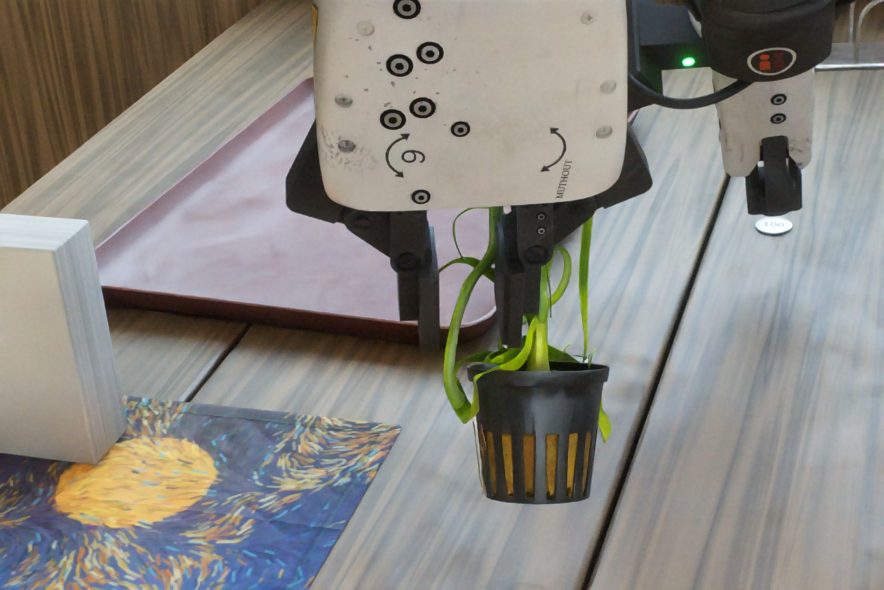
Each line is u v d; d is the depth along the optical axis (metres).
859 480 0.777
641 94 0.813
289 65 1.379
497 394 0.597
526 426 0.593
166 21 1.668
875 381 0.856
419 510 0.781
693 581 0.717
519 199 0.533
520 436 0.595
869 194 1.064
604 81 0.501
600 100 0.505
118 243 1.048
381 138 0.508
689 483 0.785
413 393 0.879
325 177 0.524
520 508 0.776
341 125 0.505
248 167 1.175
